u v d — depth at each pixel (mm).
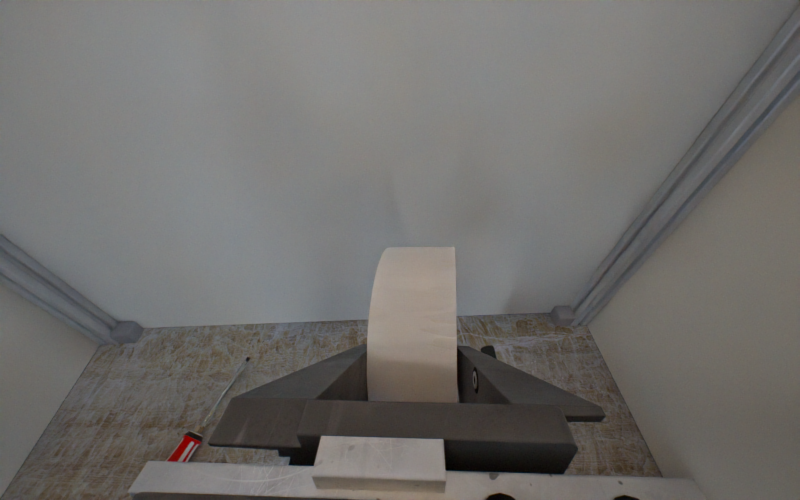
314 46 244
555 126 304
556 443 55
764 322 292
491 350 499
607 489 53
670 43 256
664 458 405
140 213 357
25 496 386
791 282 272
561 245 437
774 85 257
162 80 256
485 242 424
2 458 387
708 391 346
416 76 264
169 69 251
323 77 261
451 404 61
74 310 451
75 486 394
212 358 508
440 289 146
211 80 258
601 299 501
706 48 260
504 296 527
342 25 235
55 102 265
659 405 411
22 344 411
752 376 303
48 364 442
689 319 366
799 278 266
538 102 286
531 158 330
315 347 524
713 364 340
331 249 418
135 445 425
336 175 333
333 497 53
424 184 347
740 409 315
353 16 231
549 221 400
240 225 378
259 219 373
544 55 257
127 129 285
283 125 290
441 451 54
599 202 381
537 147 320
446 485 54
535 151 324
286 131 294
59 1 217
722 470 334
